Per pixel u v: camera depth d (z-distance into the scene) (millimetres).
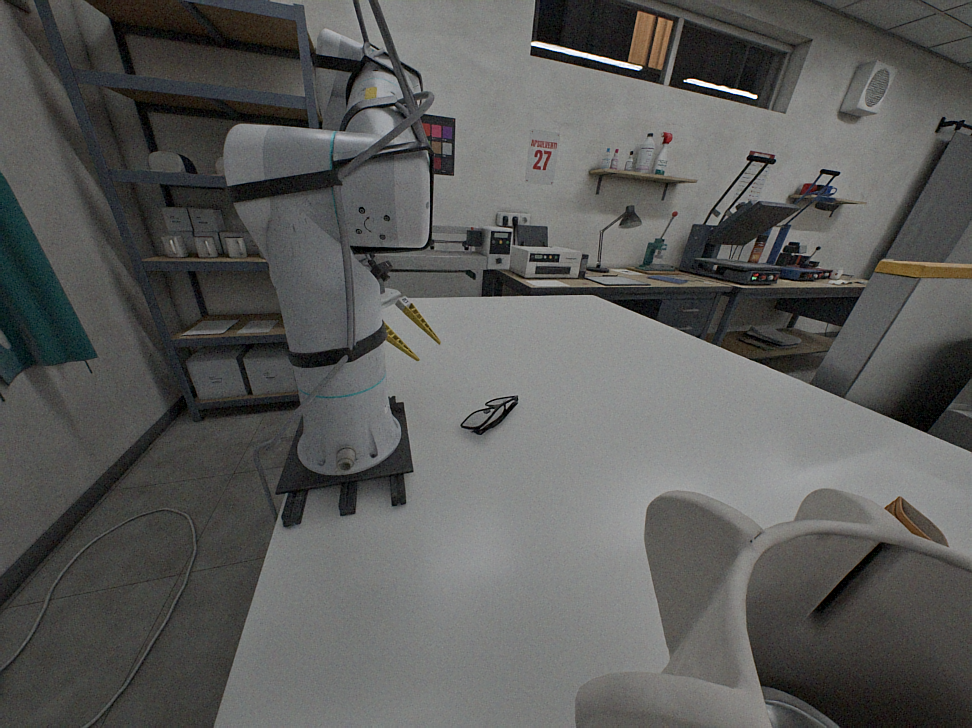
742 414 682
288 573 339
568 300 1549
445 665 277
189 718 722
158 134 1473
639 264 2549
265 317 1862
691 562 198
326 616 305
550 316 1282
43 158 1105
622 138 2083
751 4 1944
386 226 339
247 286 1848
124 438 1383
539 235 2103
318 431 427
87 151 1284
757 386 809
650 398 724
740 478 506
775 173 2539
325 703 250
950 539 417
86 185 1272
